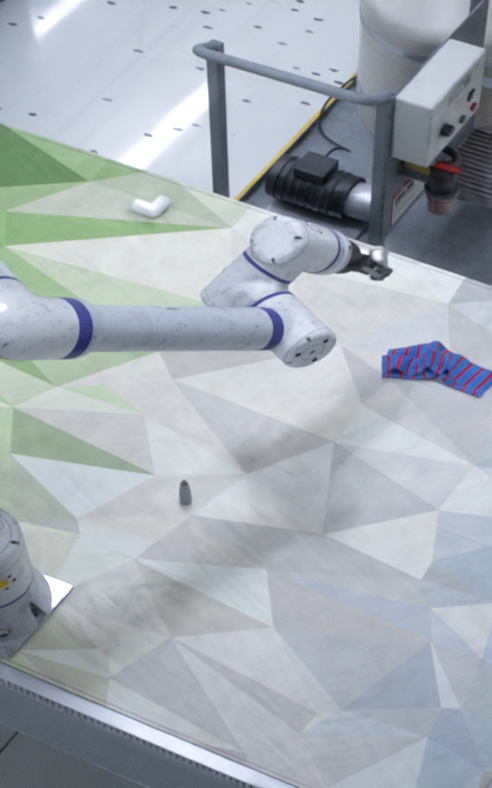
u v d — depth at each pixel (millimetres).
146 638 3315
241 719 3206
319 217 4716
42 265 3904
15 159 4114
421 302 3826
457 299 3830
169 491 3525
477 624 3326
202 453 3582
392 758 3151
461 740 3172
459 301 3826
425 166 4115
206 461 3570
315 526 3470
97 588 3385
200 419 3636
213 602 3364
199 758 3159
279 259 3170
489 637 3307
